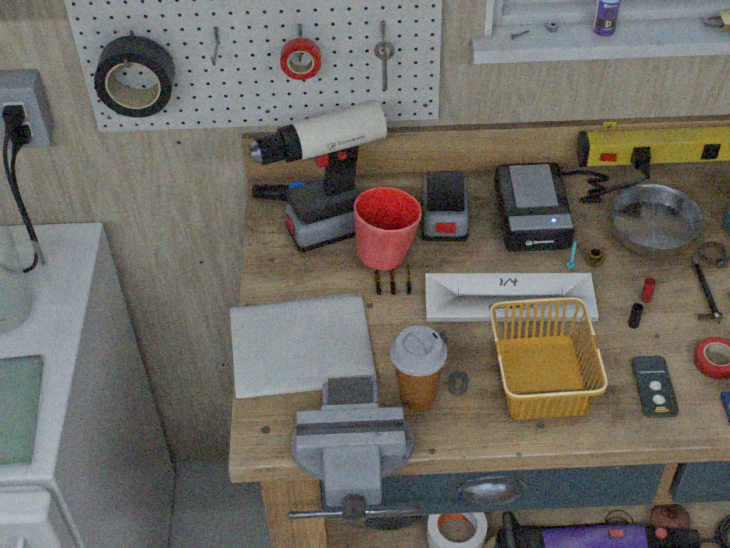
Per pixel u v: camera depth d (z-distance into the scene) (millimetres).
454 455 1423
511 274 1633
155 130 1749
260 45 1607
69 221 1893
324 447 1291
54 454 1494
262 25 1581
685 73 1709
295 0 1551
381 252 1611
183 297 2055
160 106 1598
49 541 1473
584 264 1662
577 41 1627
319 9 1564
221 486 2432
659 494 1612
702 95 1743
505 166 1749
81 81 1670
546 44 1623
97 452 1721
